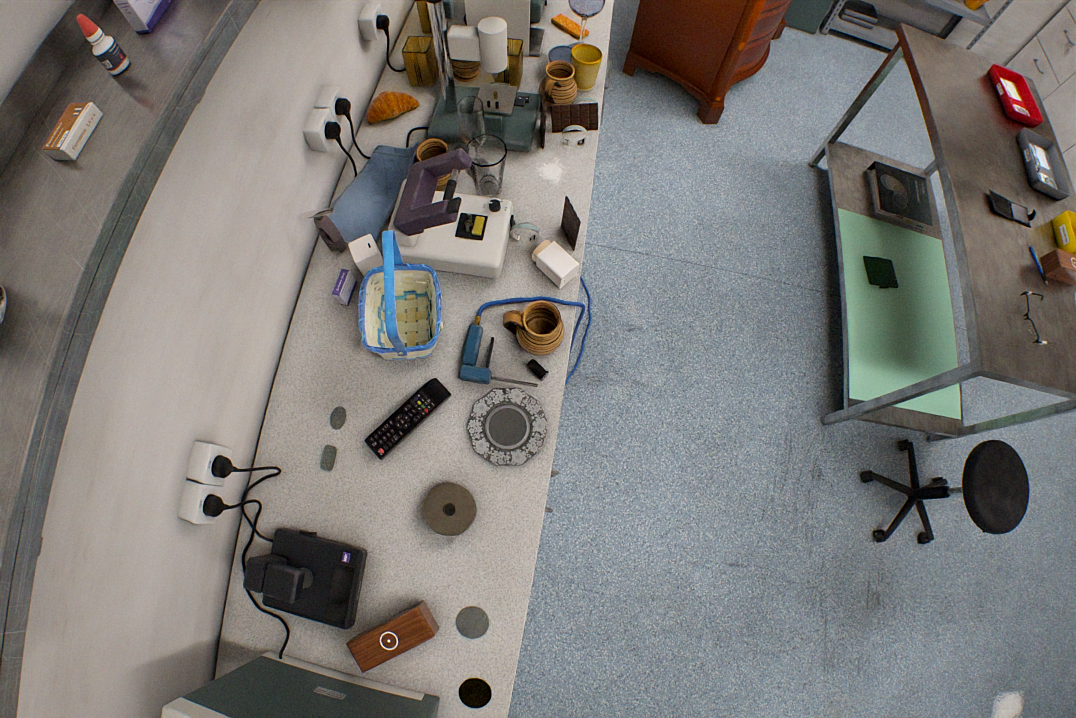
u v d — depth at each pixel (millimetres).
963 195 1172
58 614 498
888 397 1476
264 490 984
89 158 353
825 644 1669
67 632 511
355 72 1131
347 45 1050
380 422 1018
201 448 793
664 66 2216
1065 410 1163
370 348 927
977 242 1129
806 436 1891
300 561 899
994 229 1142
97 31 336
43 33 359
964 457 1839
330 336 1068
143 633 674
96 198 340
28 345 307
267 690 712
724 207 2169
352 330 1071
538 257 1053
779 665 1659
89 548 559
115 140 356
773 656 1670
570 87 1161
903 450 1828
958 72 1321
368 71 1202
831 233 2135
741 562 1772
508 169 1171
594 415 1934
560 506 1848
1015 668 1566
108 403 583
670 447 1895
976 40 2123
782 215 2159
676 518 1825
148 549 688
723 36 1860
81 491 542
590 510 1841
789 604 1720
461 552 949
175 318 703
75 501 532
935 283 1849
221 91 681
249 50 716
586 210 1137
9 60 334
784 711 1607
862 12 2410
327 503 976
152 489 693
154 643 702
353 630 910
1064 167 1219
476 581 935
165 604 734
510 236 1122
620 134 2281
